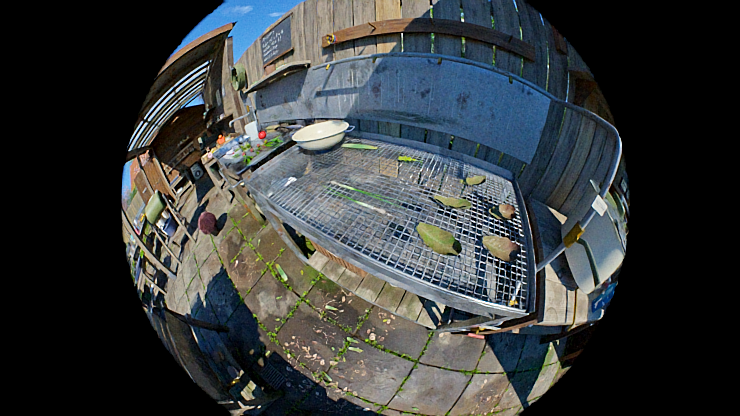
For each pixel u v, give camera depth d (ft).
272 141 2.767
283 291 3.207
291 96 2.799
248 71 2.642
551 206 1.553
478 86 1.316
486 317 1.001
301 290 3.279
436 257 1.486
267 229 4.644
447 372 1.714
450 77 1.429
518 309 0.620
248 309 2.642
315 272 3.662
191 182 7.866
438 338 2.391
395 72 1.712
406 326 2.689
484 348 1.920
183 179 7.277
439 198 1.405
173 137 4.495
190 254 3.372
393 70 1.700
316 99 2.614
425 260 1.459
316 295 3.224
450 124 1.891
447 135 2.049
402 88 1.853
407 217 1.975
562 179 1.200
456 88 1.497
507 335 1.944
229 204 5.572
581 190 0.935
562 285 0.655
